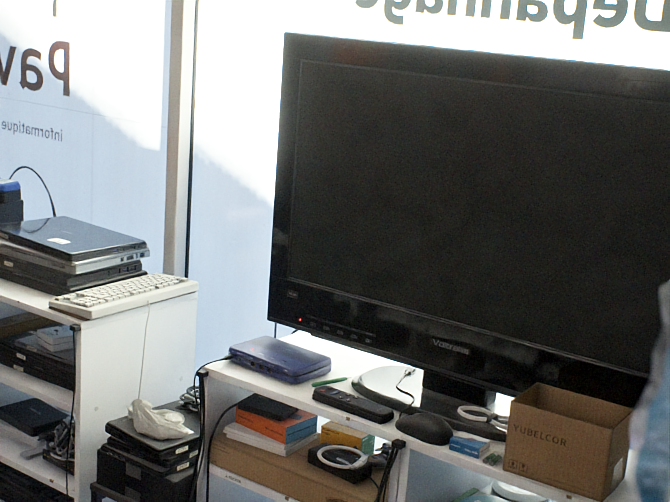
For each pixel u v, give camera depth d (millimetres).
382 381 2125
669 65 2018
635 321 1791
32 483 2749
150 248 2889
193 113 2775
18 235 2677
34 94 3084
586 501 1705
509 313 1933
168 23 2719
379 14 2390
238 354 2196
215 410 2226
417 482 1951
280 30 2567
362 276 2121
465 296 1984
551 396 1849
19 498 2742
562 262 1854
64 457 2570
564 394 1834
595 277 1822
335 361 2271
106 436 2542
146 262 2908
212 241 2813
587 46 2109
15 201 2949
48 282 2593
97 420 2506
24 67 3092
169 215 2801
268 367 2145
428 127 1976
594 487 1705
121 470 2426
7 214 2959
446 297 2010
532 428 1750
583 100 1785
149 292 2569
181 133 2740
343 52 2059
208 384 2189
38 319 2842
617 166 1767
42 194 3133
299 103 2146
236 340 2817
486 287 1954
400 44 1979
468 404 2036
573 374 1870
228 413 2265
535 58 1821
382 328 2105
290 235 2214
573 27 2121
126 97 2854
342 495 2022
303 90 2138
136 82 2822
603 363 1834
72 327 2392
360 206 2098
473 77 1898
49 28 2999
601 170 1785
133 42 2806
